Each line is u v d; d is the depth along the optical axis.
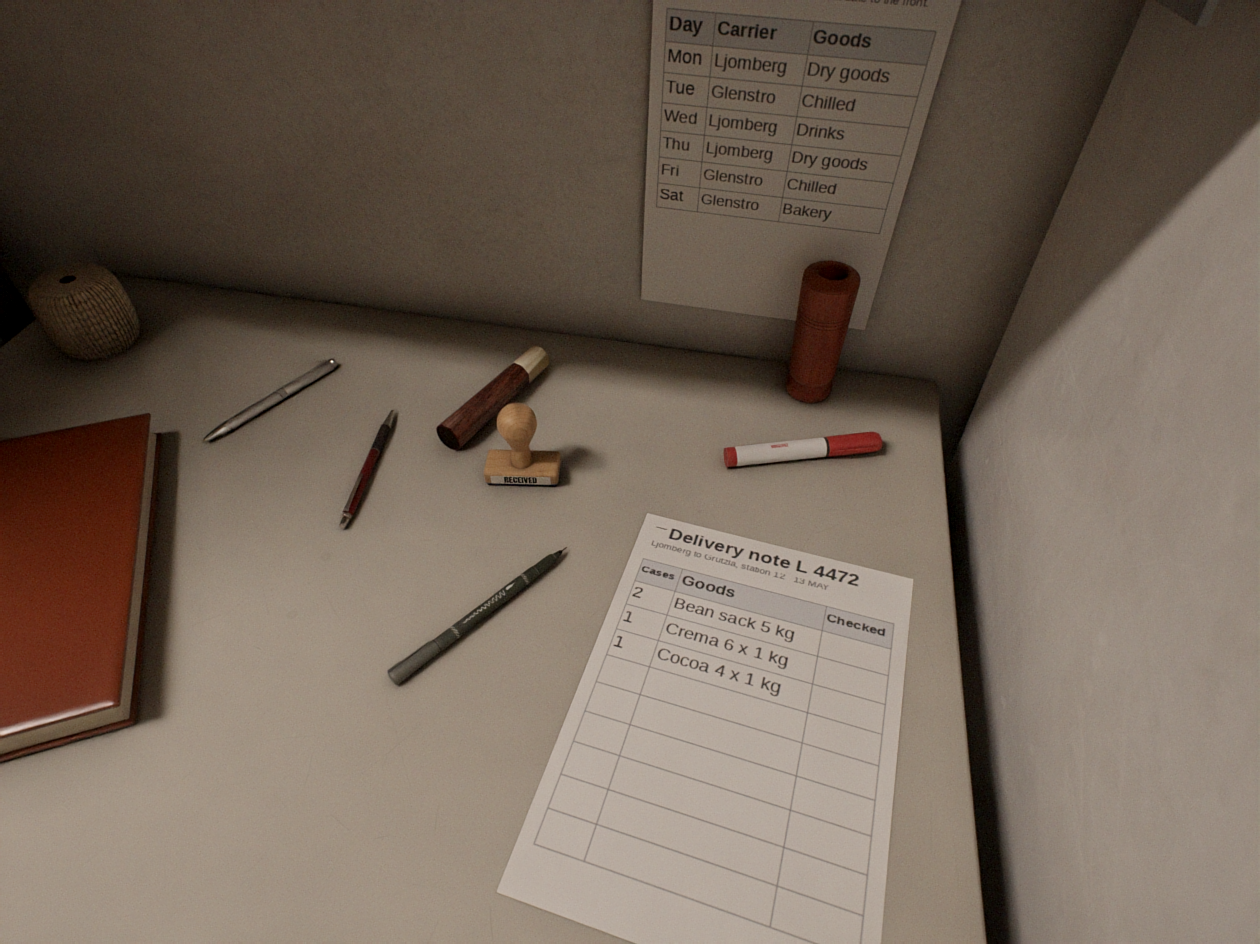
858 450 0.701
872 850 0.487
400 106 0.704
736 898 0.469
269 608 0.605
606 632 0.589
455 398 0.766
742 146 0.660
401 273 0.831
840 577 0.623
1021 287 0.703
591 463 0.707
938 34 0.577
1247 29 0.393
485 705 0.551
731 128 0.652
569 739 0.534
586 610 0.603
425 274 0.826
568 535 0.652
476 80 0.674
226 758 0.527
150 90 0.746
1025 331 0.642
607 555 0.638
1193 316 0.396
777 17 0.590
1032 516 0.565
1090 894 0.413
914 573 0.626
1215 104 0.410
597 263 0.774
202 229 0.845
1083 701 0.449
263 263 0.860
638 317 0.808
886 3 0.570
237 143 0.765
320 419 0.746
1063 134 0.612
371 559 0.636
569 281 0.795
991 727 0.585
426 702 0.552
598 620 0.597
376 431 0.735
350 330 0.839
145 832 0.496
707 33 0.607
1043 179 0.637
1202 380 0.379
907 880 0.476
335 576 0.625
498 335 0.833
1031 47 0.577
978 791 0.593
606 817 0.499
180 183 0.811
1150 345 0.434
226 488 0.688
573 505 0.674
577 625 0.594
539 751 0.528
